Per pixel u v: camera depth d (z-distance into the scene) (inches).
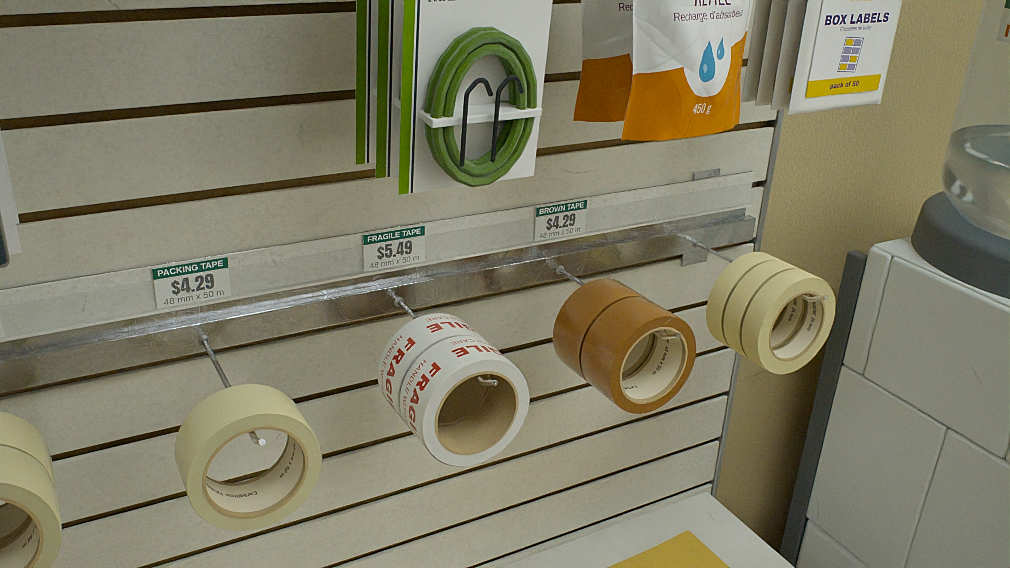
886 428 45.03
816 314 37.63
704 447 49.02
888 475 45.42
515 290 38.79
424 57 24.70
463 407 32.79
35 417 30.09
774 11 31.76
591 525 47.70
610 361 32.33
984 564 41.26
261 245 31.67
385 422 37.51
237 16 28.69
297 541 37.72
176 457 26.82
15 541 25.37
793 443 54.52
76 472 31.60
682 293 43.28
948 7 45.74
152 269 29.72
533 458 42.74
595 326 33.46
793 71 32.11
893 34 32.88
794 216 46.23
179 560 35.37
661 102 27.98
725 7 27.58
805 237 47.33
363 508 38.79
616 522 47.83
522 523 44.19
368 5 26.94
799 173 45.12
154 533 34.15
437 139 25.19
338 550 39.03
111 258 29.26
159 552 34.60
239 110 29.43
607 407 43.87
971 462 40.99
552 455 43.30
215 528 35.43
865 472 46.74
